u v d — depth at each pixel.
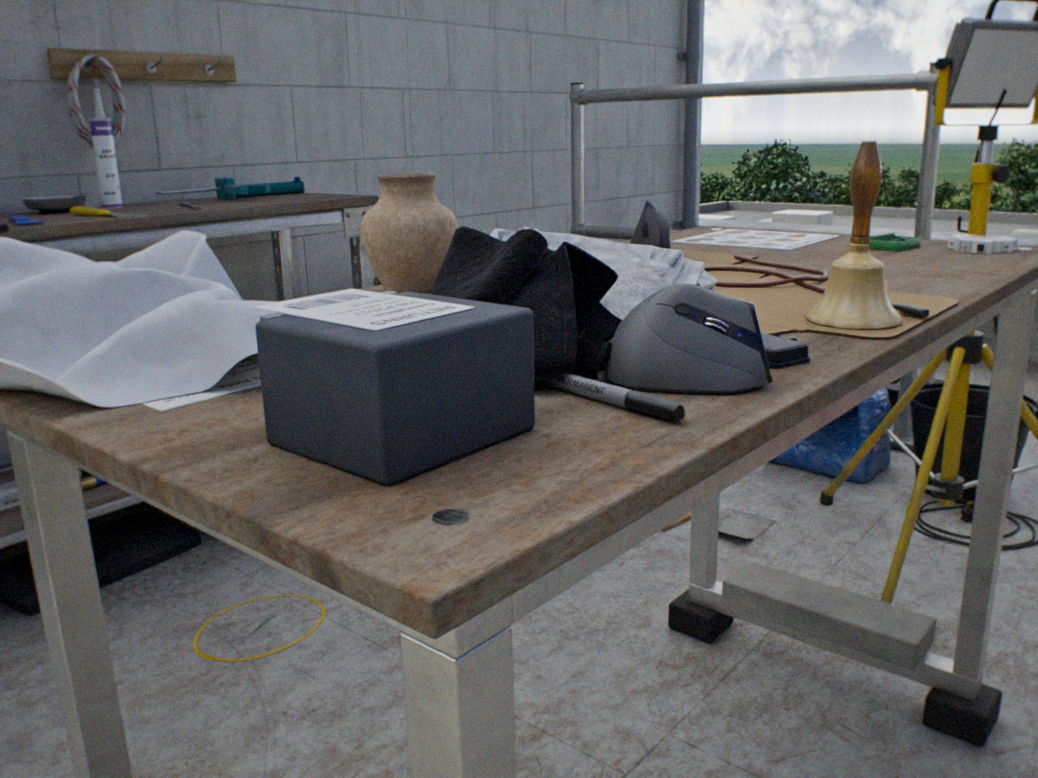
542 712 1.547
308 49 2.686
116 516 2.394
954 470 1.932
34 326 0.677
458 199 3.273
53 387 0.594
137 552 2.100
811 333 0.774
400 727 1.515
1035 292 1.278
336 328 0.476
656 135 4.195
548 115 3.580
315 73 2.719
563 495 0.441
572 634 1.787
